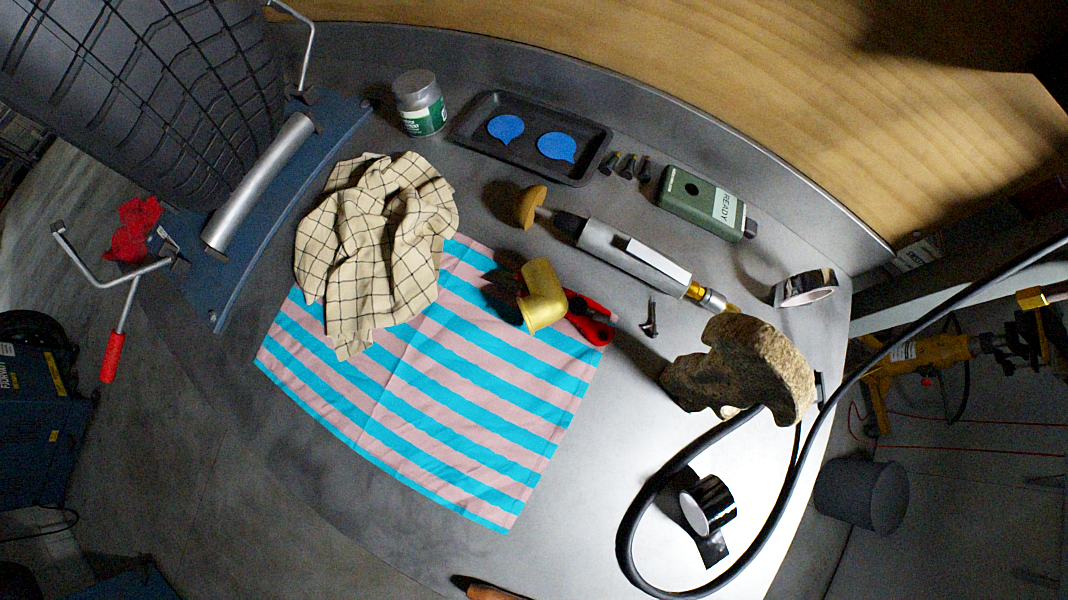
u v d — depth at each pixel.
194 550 0.937
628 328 0.383
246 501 1.046
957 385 0.740
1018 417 0.461
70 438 0.909
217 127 0.205
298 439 0.343
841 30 0.168
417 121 0.424
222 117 0.201
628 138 0.465
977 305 0.733
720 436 0.333
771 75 0.258
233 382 0.360
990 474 0.487
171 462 1.063
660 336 0.380
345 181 0.440
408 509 0.324
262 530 1.012
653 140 0.447
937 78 0.136
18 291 1.369
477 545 0.313
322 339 0.378
